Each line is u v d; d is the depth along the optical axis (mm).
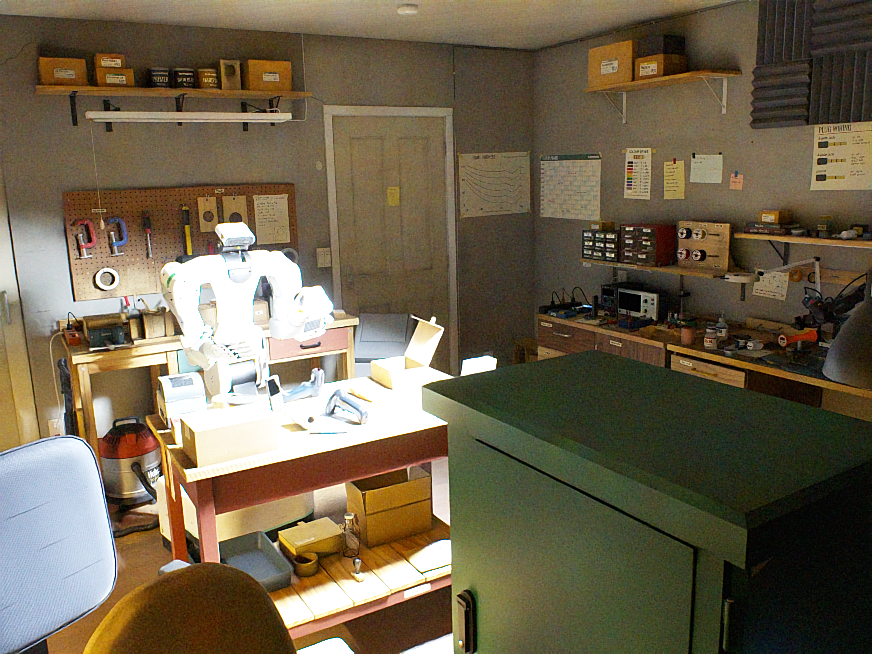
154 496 3595
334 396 2415
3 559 1671
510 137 5104
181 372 3605
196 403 2384
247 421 2097
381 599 2445
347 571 2573
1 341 3746
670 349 3556
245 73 3994
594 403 1537
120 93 3713
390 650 2596
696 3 3749
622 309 4275
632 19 4122
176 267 2780
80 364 3372
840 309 3060
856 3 3175
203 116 3692
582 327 4084
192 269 2772
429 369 2997
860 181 3276
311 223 4468
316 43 4307
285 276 3024
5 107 3571
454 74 4796
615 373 1756
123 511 3754
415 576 2528
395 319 4254
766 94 3589
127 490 3693
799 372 2999
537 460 1394
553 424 1418
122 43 3788
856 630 1310
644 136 4329
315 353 3969
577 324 4116
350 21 3968
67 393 3263
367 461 2337
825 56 3299
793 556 1156
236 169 4189
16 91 3584
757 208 3747
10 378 3793
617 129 4506
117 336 3488
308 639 2671
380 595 2433
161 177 3991
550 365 1845
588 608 1368
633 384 1662
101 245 3868
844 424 1367
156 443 3772
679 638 1182
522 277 5349
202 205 4088
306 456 2226
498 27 4256
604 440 1326
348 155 4522
